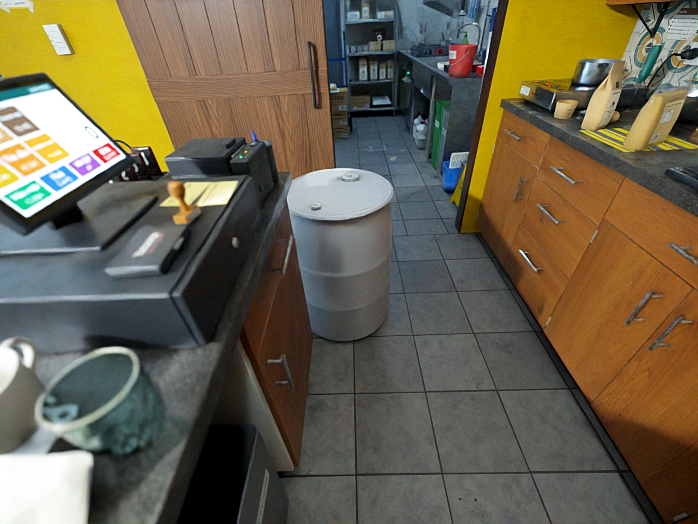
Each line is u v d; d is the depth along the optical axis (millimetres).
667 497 862
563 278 1260
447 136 2658
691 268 777
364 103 4989
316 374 1419
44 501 270
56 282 397
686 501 811
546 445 1137
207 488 1005
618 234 988
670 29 1344
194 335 418
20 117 424
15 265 432
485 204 1982
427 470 1095
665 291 844
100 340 424
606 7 1469
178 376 404
